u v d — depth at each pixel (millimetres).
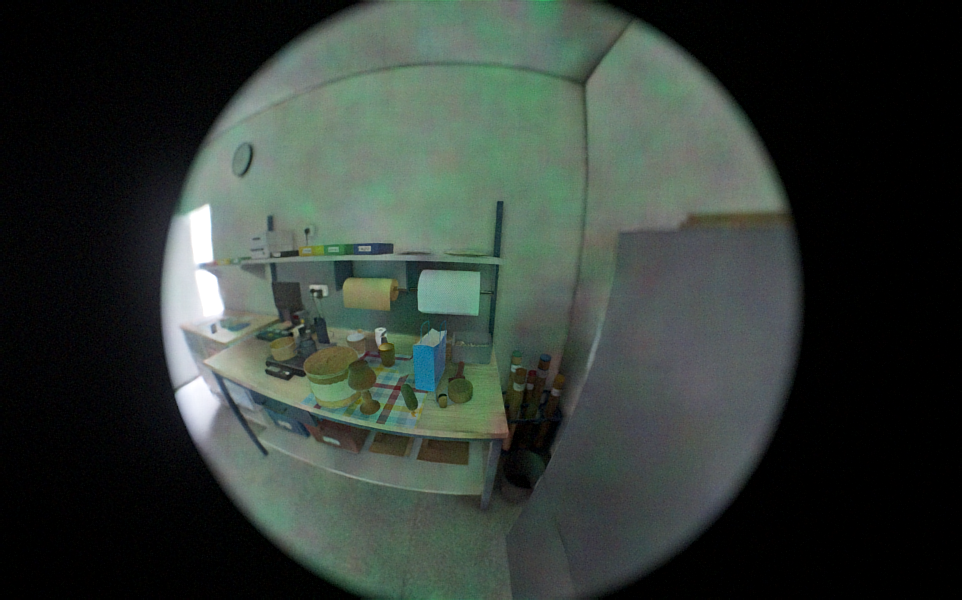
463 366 898
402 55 654
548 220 1083
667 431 135
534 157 976
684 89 270
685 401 125
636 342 210
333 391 554
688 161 363
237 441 716
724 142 228
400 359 962
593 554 150
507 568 492
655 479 126
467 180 1007
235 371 545
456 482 875
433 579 418
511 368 1233
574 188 1030
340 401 575
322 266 1080
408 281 974
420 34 523
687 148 351
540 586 220
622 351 235
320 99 754
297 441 858
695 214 153
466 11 404
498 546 611
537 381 1094
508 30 512
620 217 755
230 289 1079
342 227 1037
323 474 828
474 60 742
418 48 620
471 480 895
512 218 1075
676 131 368
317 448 871
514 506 849
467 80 813
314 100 749
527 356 1324
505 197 1041
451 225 1075
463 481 885
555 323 1264
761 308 67
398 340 1165
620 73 504
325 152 886
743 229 78
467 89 834
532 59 698
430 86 814
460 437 579
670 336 158
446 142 936
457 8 385
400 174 976
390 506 768
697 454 93
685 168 382
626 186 686
